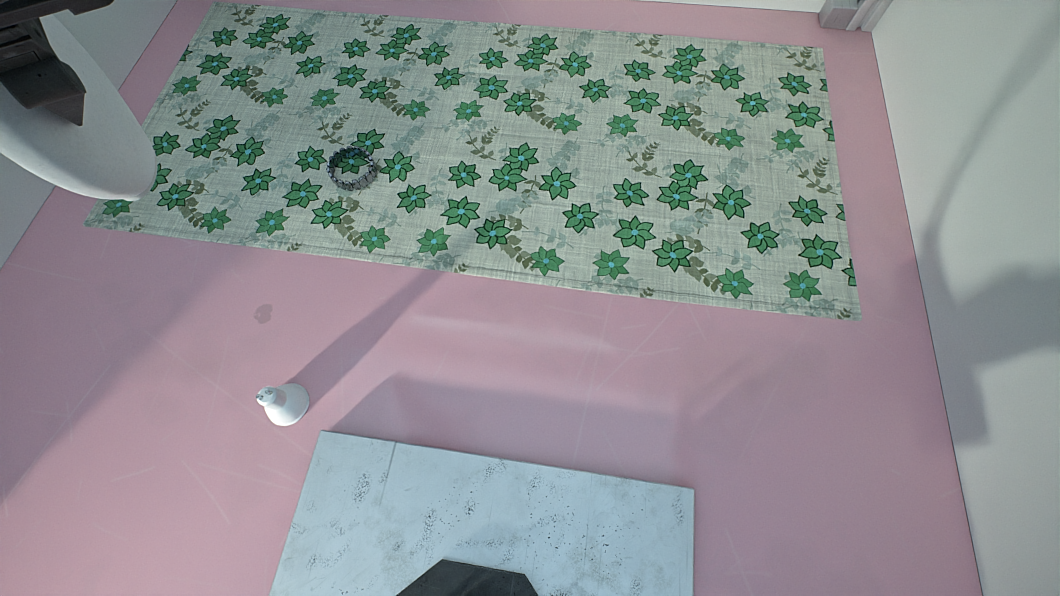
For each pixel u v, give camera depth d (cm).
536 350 56.7
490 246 62.5
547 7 81.0
